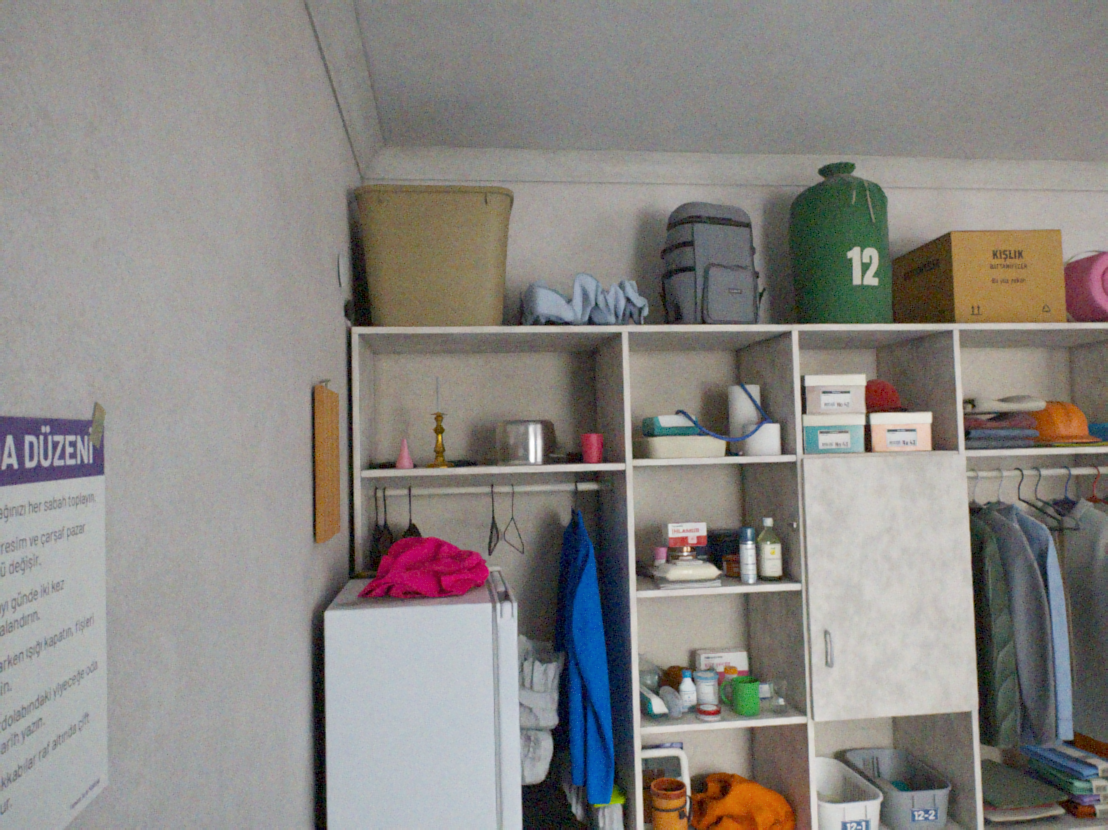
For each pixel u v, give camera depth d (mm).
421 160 2683
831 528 2325
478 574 1782
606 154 2729
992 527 2512
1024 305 2482
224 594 989
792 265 2641
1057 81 2285
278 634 1288
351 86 2133
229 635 1007
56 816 561
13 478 515
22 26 539
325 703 1530
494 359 2697
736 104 2383
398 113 2385
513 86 2229
